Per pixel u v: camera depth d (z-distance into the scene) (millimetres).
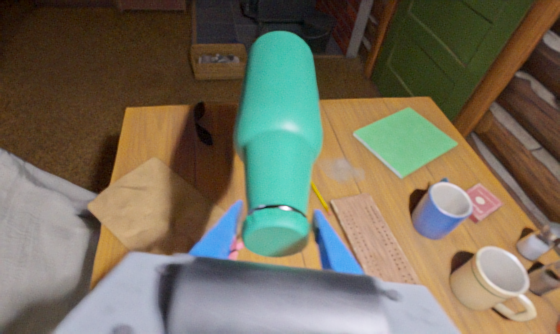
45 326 701
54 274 768
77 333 85
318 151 298
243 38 2621
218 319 86
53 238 803
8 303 693
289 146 261
